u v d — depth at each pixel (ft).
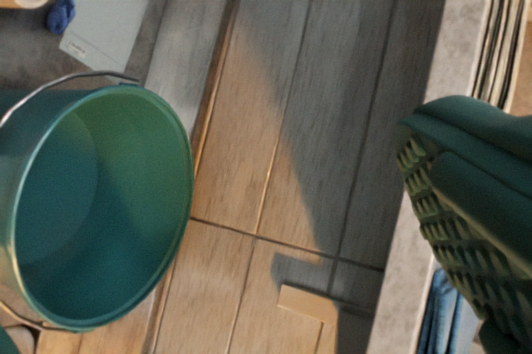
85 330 1.369
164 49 2.099
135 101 1.457
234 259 1.893
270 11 1.982
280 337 1.770
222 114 2.010
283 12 1.956
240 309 1.853
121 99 1.461
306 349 1.723
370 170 1.717
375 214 1.689
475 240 0.173
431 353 0.779
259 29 1.992
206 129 2.040
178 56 2.061
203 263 1.949
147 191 1.734
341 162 1.767
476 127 0.167
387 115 1.719
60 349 1.976
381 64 1.760
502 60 0.780
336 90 1.813
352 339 1.248
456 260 0.208
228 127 1.989
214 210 1.963
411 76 1.702
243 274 1.868
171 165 1.670
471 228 0.164
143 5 2.020
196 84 2.001
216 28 1.998
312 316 1.667
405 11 1.743
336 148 1.782
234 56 2.025
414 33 1.718
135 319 1.967
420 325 0.778
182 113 2.010
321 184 1.787
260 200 1.884
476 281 0.185
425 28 1.704
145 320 1.946
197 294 1.941
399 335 0.756
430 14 1.703
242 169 1.935
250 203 1.900
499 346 0.173
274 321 1.789
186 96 2.014
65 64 1.731
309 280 1.754
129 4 1.948
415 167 0.220
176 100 2.033
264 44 1.972
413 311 0.752
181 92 2.028
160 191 1.714
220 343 1.869
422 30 1.707
